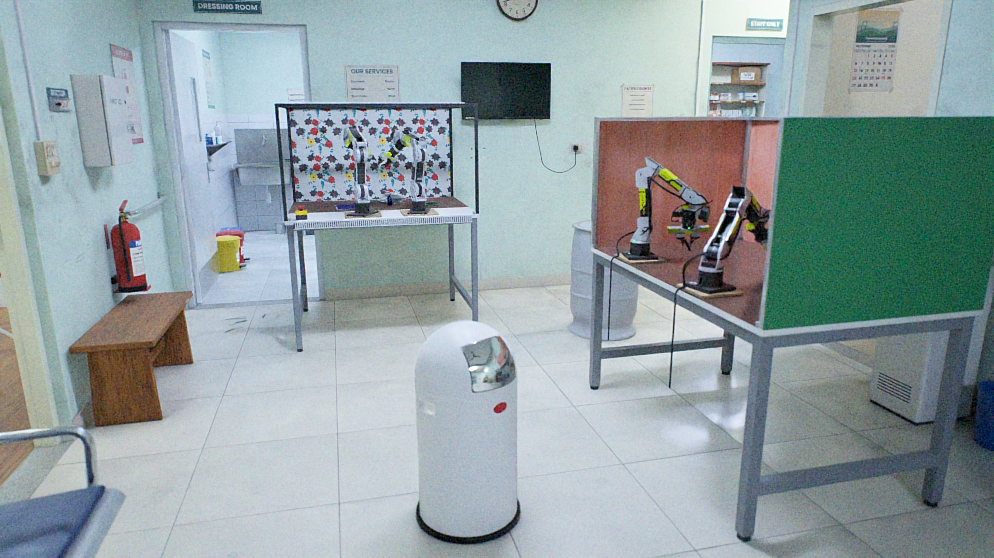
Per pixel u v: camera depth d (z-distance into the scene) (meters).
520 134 5.435
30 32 2.889
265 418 3.286
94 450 1.873
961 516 2.461
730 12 5.622
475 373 2.186
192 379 3.778
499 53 5.238
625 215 3.469
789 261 2.065
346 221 4.045
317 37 4.891
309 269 6.484
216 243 6.111
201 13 4.672
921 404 3.137
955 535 2.351
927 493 2.523
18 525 1.702
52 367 2.979
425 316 4.946
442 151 5.083
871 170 2.061
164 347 3.952
